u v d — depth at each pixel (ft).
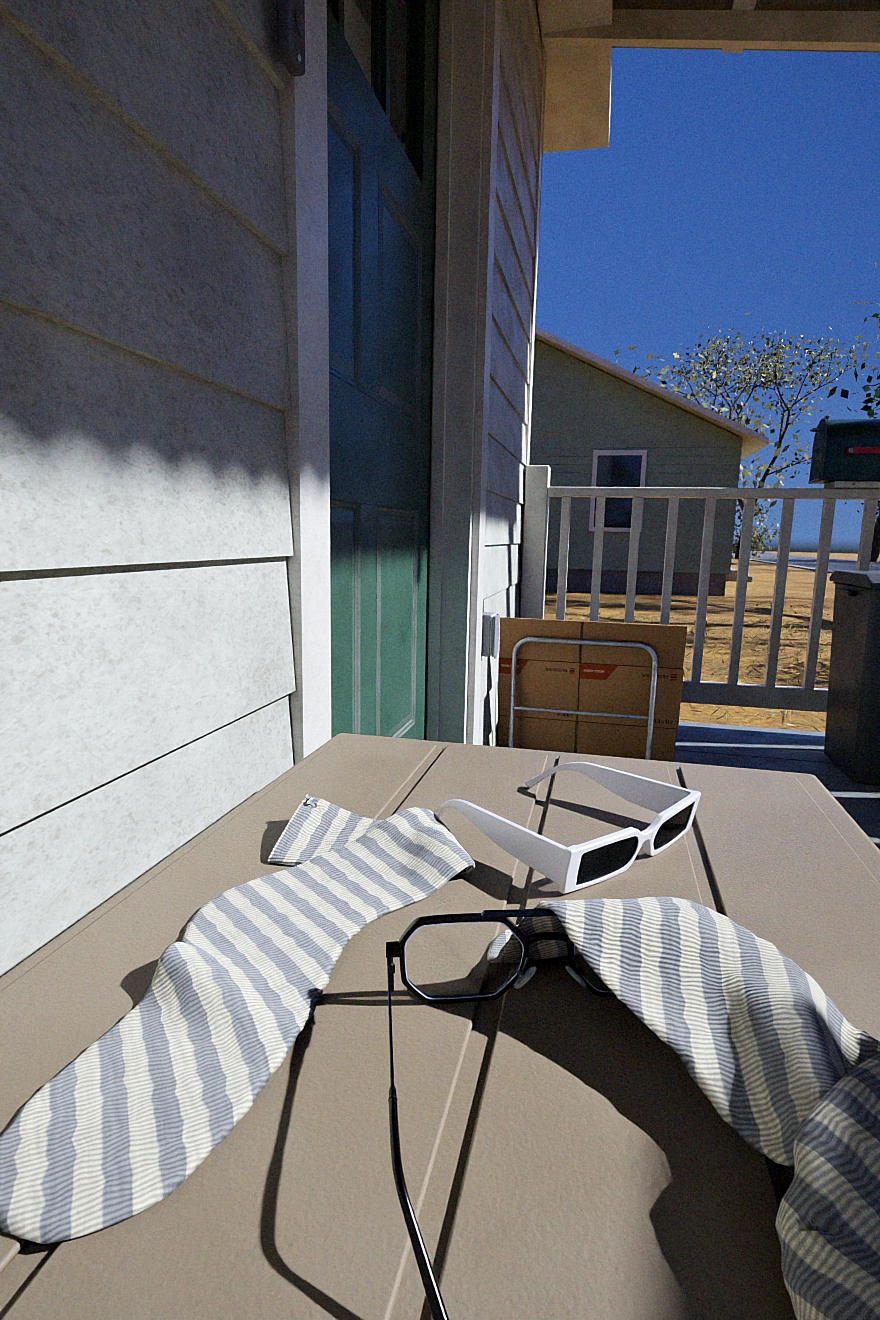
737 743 8.532
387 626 5.059
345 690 4.301
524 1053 0.904
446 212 5.554
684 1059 0.816
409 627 5.635
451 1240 0.663
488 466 6.512
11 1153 0.732
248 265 2.174
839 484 8.248
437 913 1.234
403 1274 0.641
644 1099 0.834
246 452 2.224
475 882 1.347
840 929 1.210
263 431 2.333
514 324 7.598
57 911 1.542
